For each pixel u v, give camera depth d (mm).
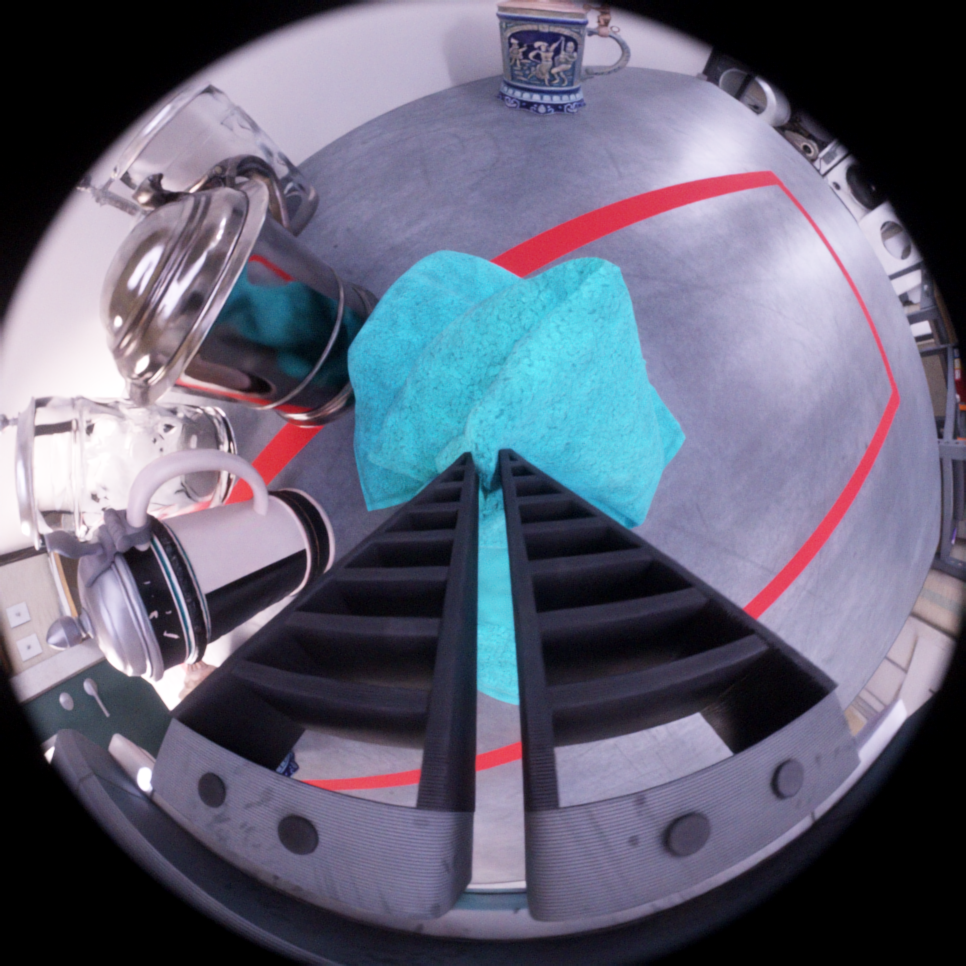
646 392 109
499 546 115
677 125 134
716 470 195
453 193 190
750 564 198
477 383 112
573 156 170
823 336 156
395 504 216
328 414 213
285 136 140
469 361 108
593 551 57
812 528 184
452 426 126
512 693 141
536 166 177
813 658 193
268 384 139
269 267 91
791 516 187
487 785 254
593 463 118
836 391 162
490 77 149
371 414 153
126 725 334
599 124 155
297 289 113
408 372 136
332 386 187
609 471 124
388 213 198
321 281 131
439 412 122
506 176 182
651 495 157
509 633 135
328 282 138
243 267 71
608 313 77
